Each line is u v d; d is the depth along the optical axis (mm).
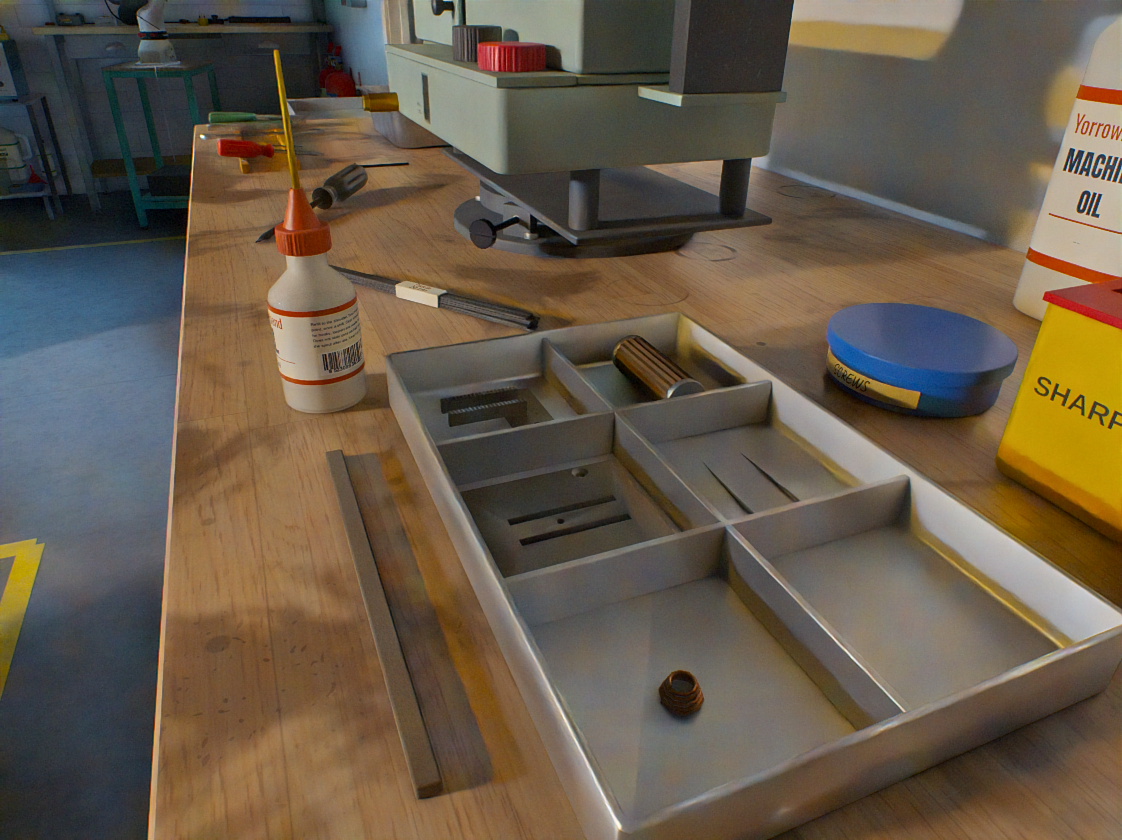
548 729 215
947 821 206
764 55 475
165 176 3727
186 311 526
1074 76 612
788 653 253
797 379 444
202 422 391
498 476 343
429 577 290
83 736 1212
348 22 3780
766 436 378
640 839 174
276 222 730
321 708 236
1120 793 213
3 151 4020
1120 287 327
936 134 743
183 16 4233
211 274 595
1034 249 523
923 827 204
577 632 260
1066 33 612
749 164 582
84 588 1512
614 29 486
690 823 179
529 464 346
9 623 1424
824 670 236
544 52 511
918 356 402
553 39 514
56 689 1293
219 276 591
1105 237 476
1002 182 687
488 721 233
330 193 765
